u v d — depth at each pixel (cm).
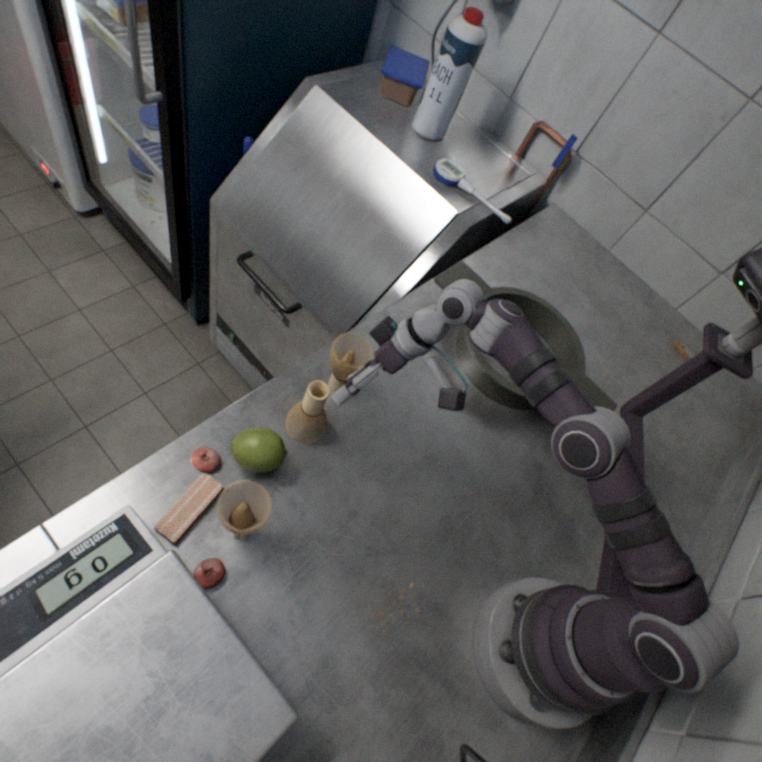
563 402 45.9
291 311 110.8
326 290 108.3
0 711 41.5
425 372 82.7
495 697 59.5
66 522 57.6
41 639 46.2
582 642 49.8
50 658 44.2
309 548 63.7
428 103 104.3
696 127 91.8
